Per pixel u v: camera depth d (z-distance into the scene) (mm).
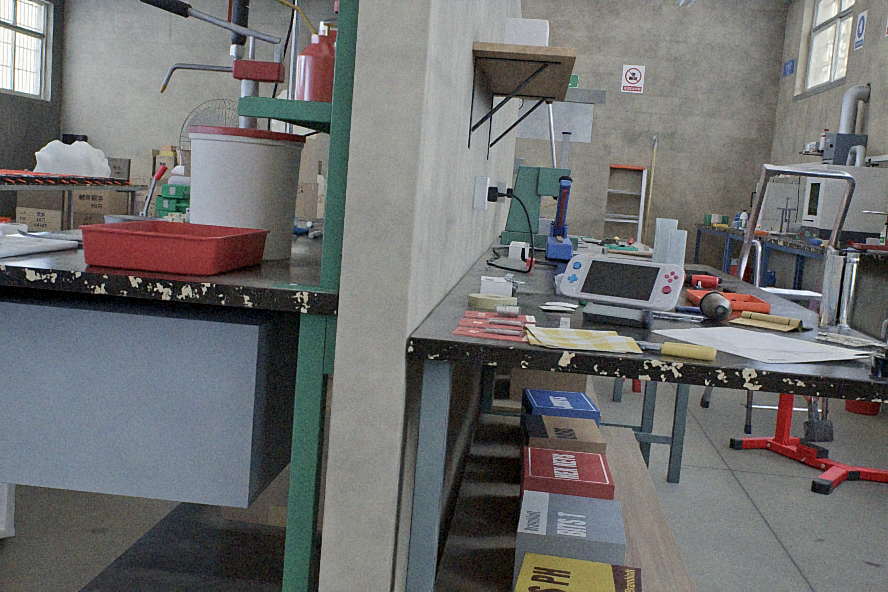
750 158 11652
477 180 2679
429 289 1735
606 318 1794
